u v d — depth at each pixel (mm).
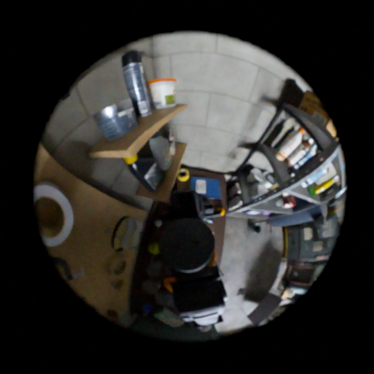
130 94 124
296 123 182
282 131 286
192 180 763
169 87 185
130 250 320
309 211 355
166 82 162
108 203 208
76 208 95
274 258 914
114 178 240
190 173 822
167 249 65
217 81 204
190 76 201
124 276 226
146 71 133
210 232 78
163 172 451
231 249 1152
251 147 496
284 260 773
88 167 133
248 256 1050
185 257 58
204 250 62
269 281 641
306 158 219
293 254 635
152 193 387
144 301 233
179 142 620
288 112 169
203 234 77
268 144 416
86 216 124
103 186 196
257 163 605
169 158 440
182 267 50
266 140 398
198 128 484
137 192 386
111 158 208
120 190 279
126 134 132
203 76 193
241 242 1201
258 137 408
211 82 215
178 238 75
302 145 190
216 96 278
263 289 519
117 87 98
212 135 510
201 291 54
